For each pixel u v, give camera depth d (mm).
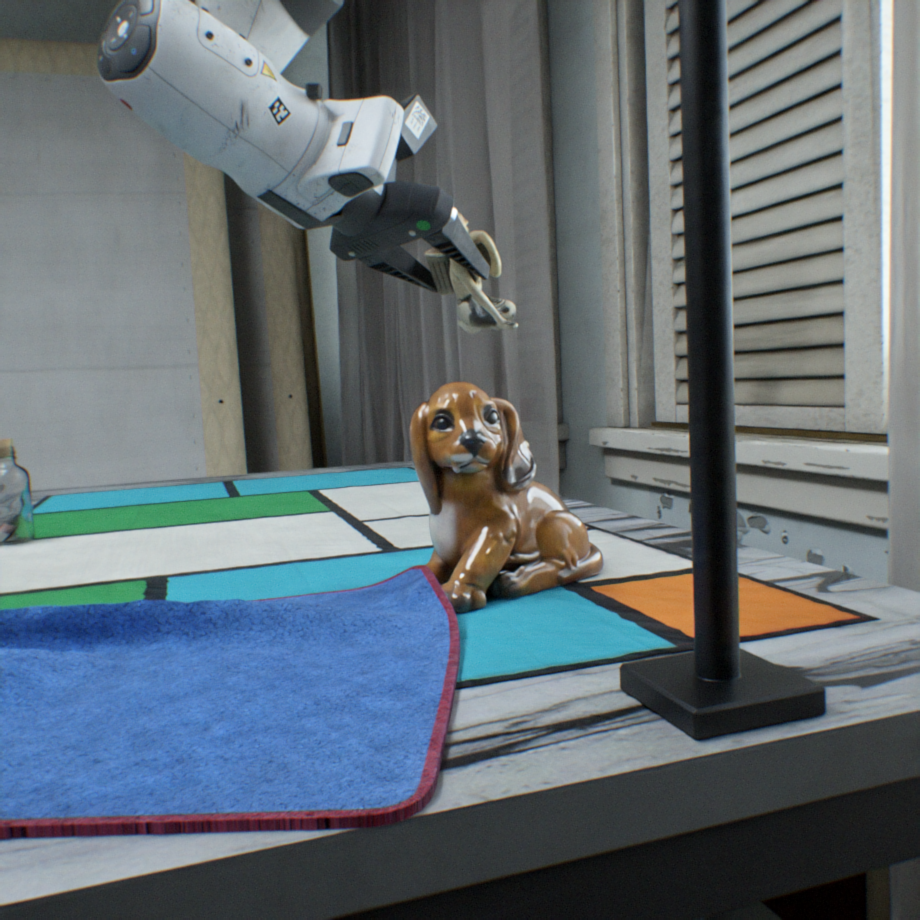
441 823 277
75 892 243
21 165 2070
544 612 499
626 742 321
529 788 289
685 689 339
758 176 1174
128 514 992
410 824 274
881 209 979
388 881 273
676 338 1395
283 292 2454
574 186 1641
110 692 386
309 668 407
